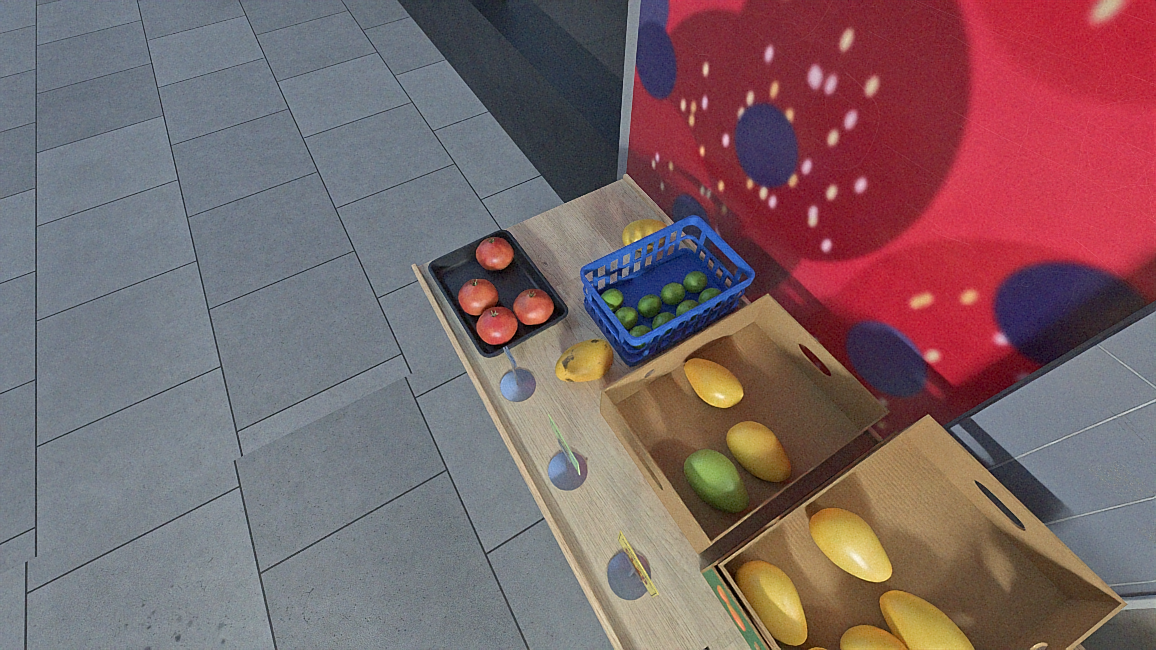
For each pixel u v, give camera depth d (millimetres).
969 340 792
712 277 1112
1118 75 516
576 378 947
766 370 993
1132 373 582
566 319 1068
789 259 1069
